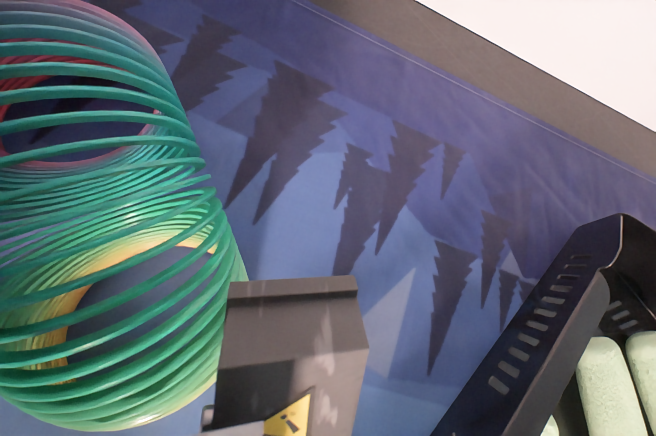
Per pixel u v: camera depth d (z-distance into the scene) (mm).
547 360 186
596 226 284
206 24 254
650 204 366
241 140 231
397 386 209
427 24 345
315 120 257
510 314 256
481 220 278
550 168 330
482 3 338
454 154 294
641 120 414
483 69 350
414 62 317
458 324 238
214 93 236
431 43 336
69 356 162
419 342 224
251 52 259
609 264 223
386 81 296
